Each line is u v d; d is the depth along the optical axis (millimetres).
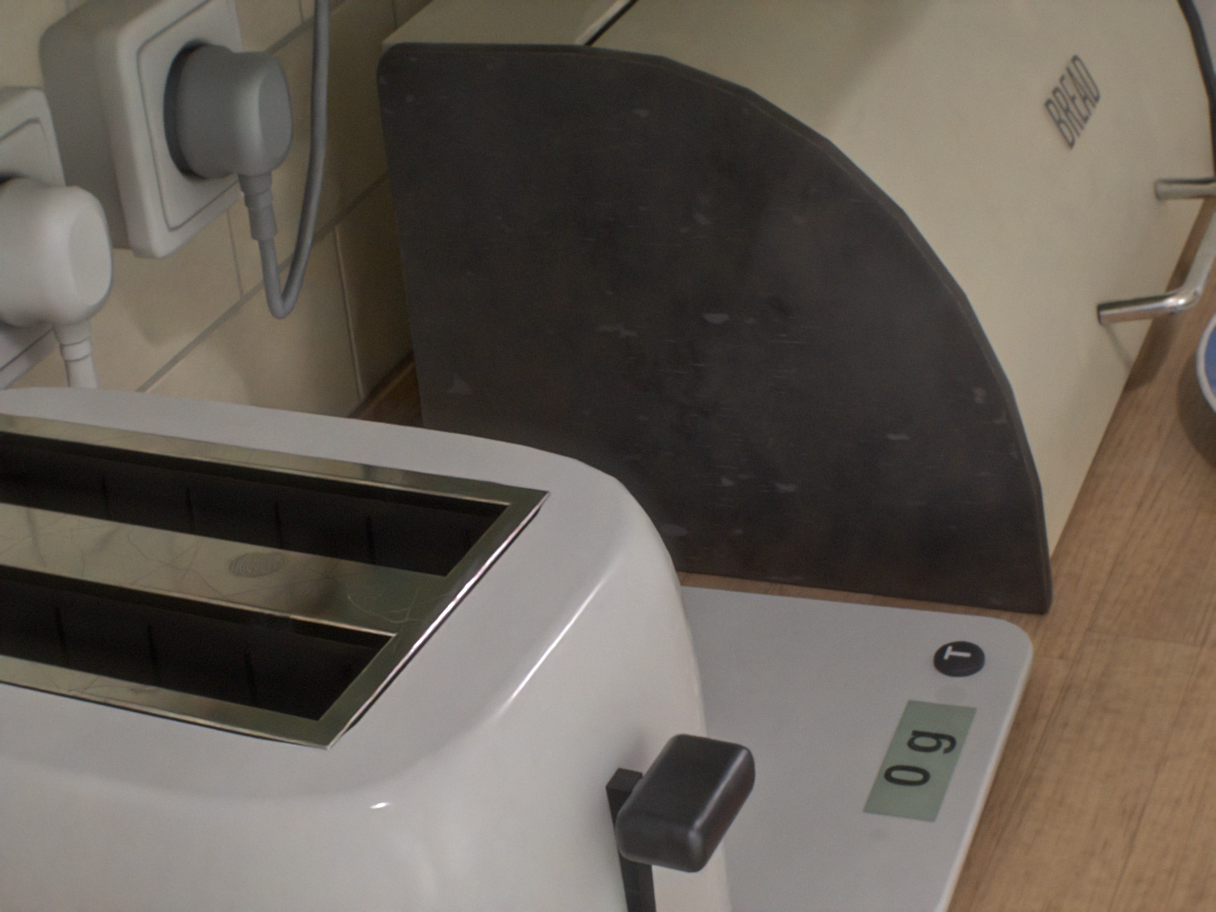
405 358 1070
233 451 600
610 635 520
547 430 921
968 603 869
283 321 971
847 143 839
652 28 876
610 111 851
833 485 874
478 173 887
